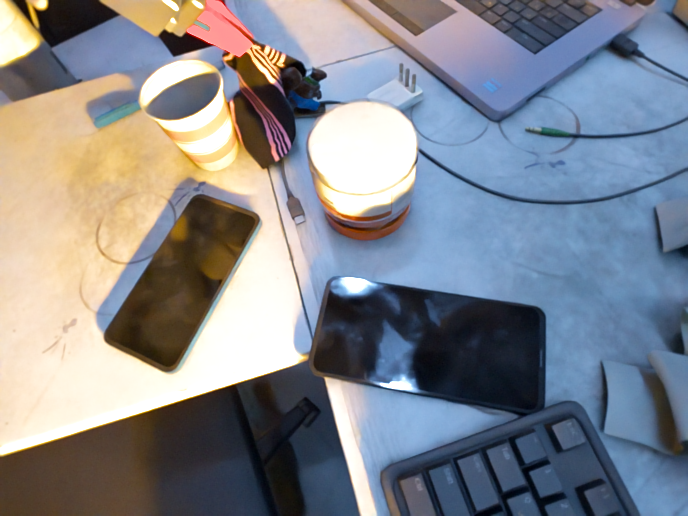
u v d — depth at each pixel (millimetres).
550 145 374
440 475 251
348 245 346
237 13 490
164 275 337
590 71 409
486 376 283
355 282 321
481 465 250
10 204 392
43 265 360
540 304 312
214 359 313
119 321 323
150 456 585
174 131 332
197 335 317
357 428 285
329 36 459
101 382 312
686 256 319
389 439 280
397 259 337
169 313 322
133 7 266
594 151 367
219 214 357
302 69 383
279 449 900
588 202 344
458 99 405
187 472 575
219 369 309
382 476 262
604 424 274
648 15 437
